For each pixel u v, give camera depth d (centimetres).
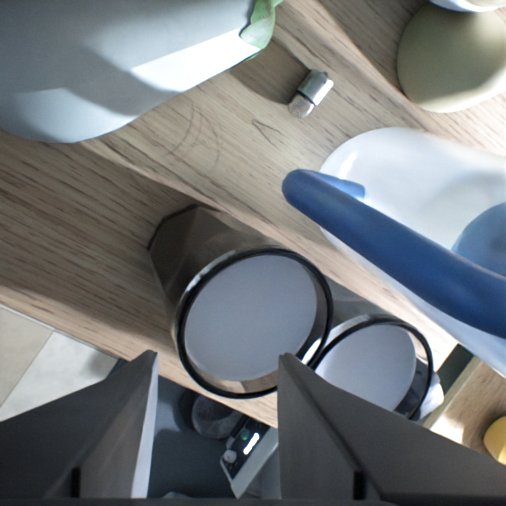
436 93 44.8
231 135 43.3
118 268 43.6
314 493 11.1
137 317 45.3
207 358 36.1
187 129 42.1
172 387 152.8
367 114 46.4
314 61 43.7
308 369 14.1
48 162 39.8
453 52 42.6
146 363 14.1
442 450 9.6
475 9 40.5
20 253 41.0
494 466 9.1
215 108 42.3
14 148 38.9
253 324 36.5
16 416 10.4
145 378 13.3
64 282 42.6
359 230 29.6
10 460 8.7
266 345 37.2
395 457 9.3
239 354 36.8
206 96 41.9
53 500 7.6
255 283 35.7
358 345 39.6
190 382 48.5
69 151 40.0
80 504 7.5
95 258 42.8
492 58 41.5
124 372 13.2
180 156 42.6
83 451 9.1
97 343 44.8
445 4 41.0
